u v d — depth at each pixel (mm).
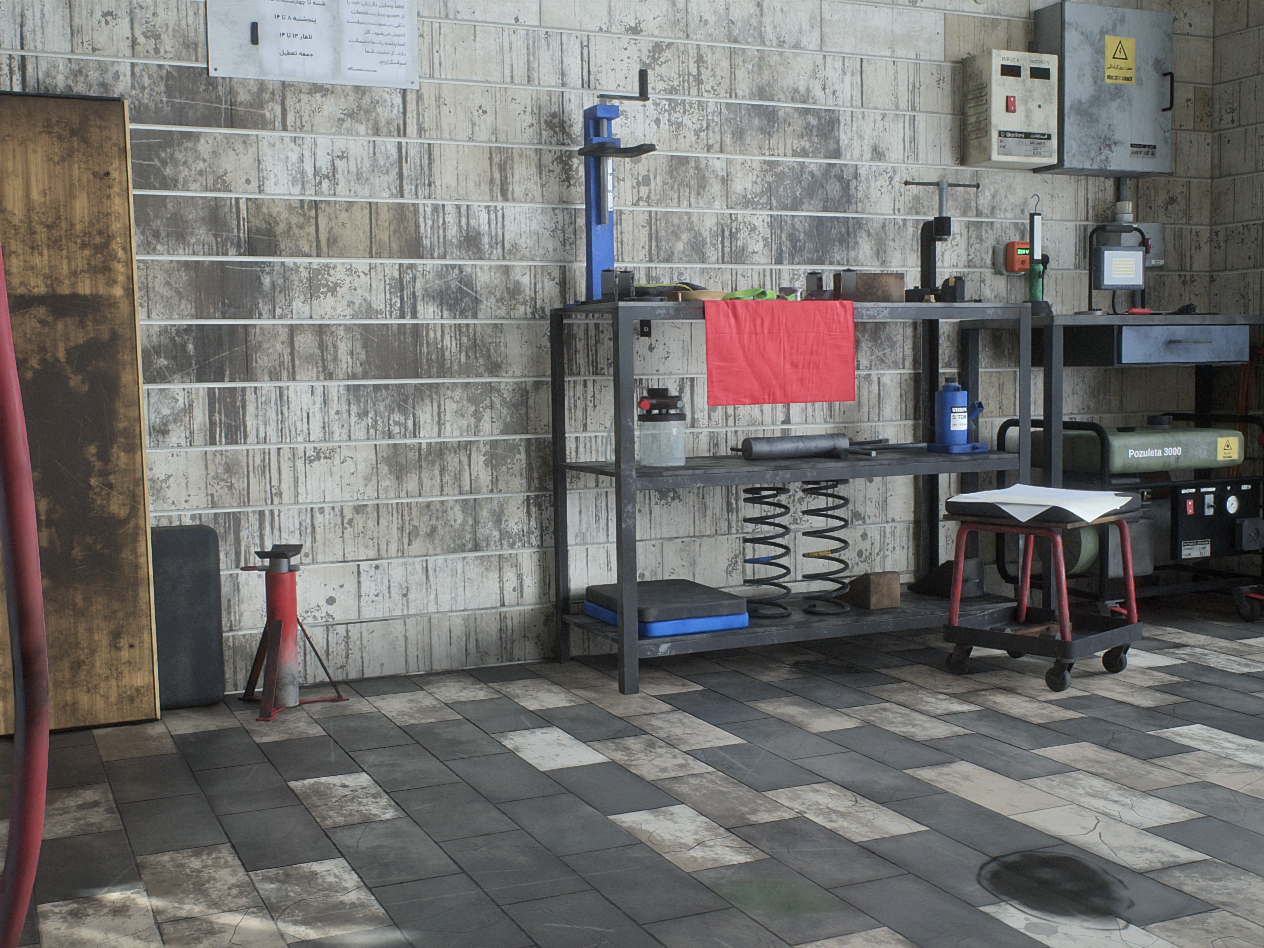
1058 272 4269
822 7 3883
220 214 3275
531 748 2838
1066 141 4087
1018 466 3699
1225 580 4037
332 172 3373
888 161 4001
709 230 3787
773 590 3937
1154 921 1925
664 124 3714
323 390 3397
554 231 3609
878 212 3998
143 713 3086
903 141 4017
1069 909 1970
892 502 4079
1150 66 4195
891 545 4087
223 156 3270
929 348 4062
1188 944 1848
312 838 2317
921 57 4023
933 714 3058
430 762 2749
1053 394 3799
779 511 3929
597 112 3470
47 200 3041
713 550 3853
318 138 3354
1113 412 4390
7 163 3011
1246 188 4371
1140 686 3285
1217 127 4461
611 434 3709
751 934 1902
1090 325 3912
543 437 3632
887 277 3578
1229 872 2102
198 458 3289
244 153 3288
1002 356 4205
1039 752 2753
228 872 2167
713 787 2560
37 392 3021
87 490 3055
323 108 3355
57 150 3052
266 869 2177
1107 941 1862
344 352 3411
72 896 2078
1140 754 2728
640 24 3669
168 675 3176
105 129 3093
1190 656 3602
